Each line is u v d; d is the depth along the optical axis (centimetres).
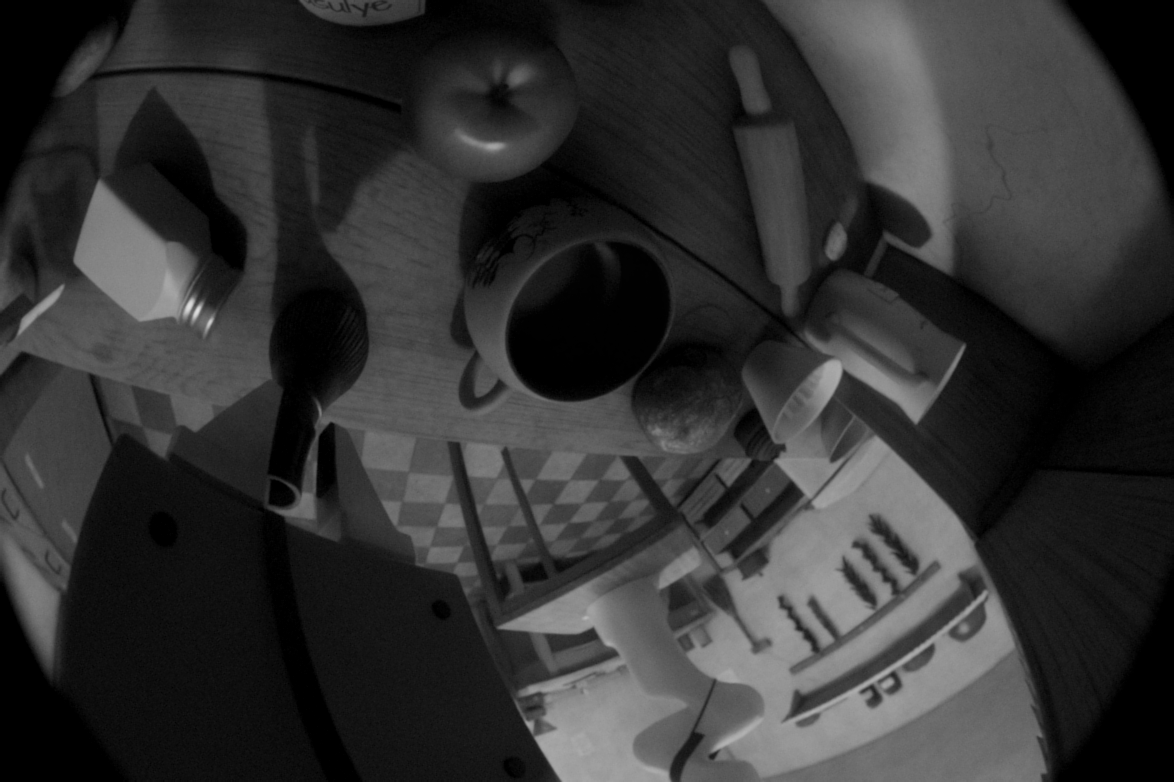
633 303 21.3
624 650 52.8
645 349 19.3
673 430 26.9
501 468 148.3
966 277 24.4
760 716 37.1
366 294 15.9
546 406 26.4
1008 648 56.8
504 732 5.8
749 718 36.9
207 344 12.0
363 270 15.1
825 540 186.3
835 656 151.8
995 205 12.4
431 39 9.4
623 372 19.6
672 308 17.1
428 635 6.9
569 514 196.3
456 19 9.2
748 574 200.4
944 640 97.3
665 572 67.5
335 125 10.1
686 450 28.6
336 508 8.5
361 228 13.8
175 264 6.8
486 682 7.0
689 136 17.6
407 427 22.0
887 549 150.7
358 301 15.9
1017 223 11.2
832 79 15.9
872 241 32.7
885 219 30.4
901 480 154.5
